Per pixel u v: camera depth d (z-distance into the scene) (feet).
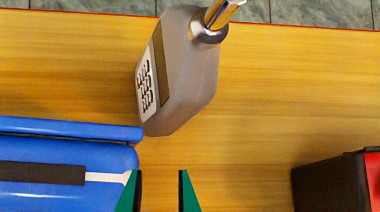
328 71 1.753
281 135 1.666
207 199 1.569
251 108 1.661
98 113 1.545
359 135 1.731
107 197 1.101
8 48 1.523
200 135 1.604
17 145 1.084
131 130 1.142
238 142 1.628
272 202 1.614
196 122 1.610
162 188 1.544
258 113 1.663
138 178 0.845
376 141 1.741
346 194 1.319
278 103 1.687
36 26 1.555
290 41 1.742
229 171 1.603
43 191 1.074
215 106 1.635
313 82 1.731
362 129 1.738
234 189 1.595
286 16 5.198
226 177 1.596
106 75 1.574
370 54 1.804
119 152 1.130
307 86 1.723
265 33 1.727
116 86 1.575
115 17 1.618
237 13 5.079
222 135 1.621
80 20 1.590
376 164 1.289
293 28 1.755
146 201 1.526
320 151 1.687
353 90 1.760
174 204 1.543
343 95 1.747
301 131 1.685
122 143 1.163
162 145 1.571
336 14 5.337
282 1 5.222
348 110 1.740
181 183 0.835
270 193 1.619
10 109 1.489
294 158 1.661
